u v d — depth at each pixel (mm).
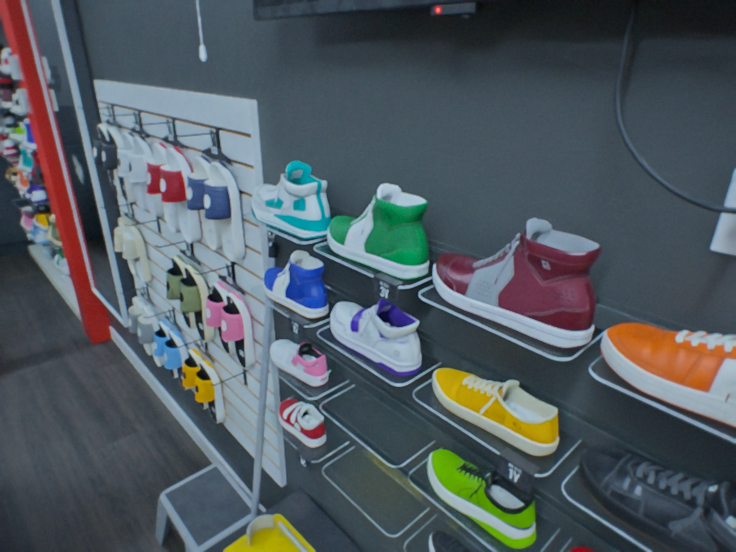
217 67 1239
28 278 3974
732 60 484
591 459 626
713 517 513
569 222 654
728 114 498
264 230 1271
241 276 1420
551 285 579
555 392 743
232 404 1768
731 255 528
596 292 652
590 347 680
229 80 1212
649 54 535
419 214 741
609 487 592
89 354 2976
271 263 1246
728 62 487
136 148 1685
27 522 1904
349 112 918
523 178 687
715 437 590
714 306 553
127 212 2048
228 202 1259
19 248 4466
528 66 639
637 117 560
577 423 712
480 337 825
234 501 1728
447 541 931
